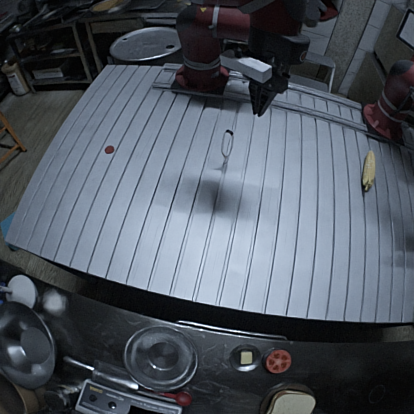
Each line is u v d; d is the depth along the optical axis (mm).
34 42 1689
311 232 744
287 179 818
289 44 343
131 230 730
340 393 523
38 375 488
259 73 370
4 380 476
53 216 740
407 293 658
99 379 523
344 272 693
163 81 964
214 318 1412
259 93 494
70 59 2214
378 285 680
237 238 731
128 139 867
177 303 1442
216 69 895
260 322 1406
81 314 608
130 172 810
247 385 547
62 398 416
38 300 611
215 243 723
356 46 1736
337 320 633
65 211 746
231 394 536
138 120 906
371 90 1703
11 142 1925
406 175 860
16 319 553
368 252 720
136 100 954
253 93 499
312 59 1831
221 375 559
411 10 460
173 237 726
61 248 695
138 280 671
